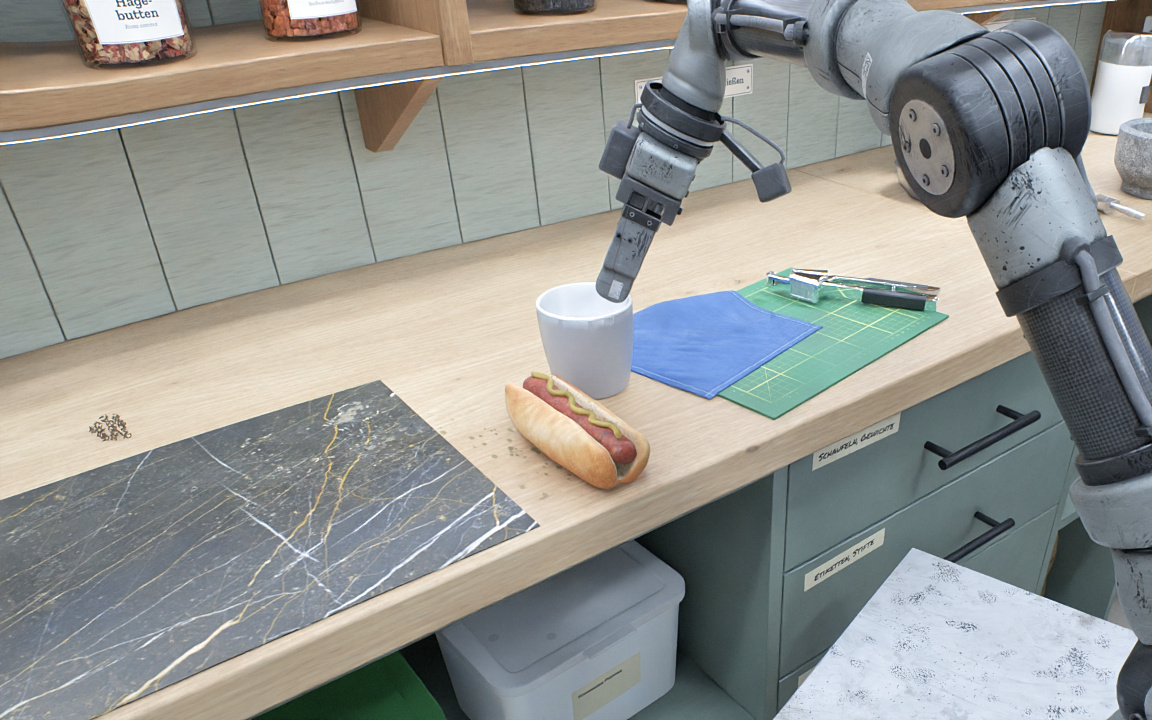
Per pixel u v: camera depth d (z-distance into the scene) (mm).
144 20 649
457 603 619
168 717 516
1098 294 410
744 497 873
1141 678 455
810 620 981
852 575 997
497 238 1170
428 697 844
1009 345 953
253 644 549
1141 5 1751
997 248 430
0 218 826
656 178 682
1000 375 1010
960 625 810
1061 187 413
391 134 957
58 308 890
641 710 1037
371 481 697
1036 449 1157
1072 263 413
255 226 982
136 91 643
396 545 631
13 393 819
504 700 876
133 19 645
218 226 958
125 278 920
